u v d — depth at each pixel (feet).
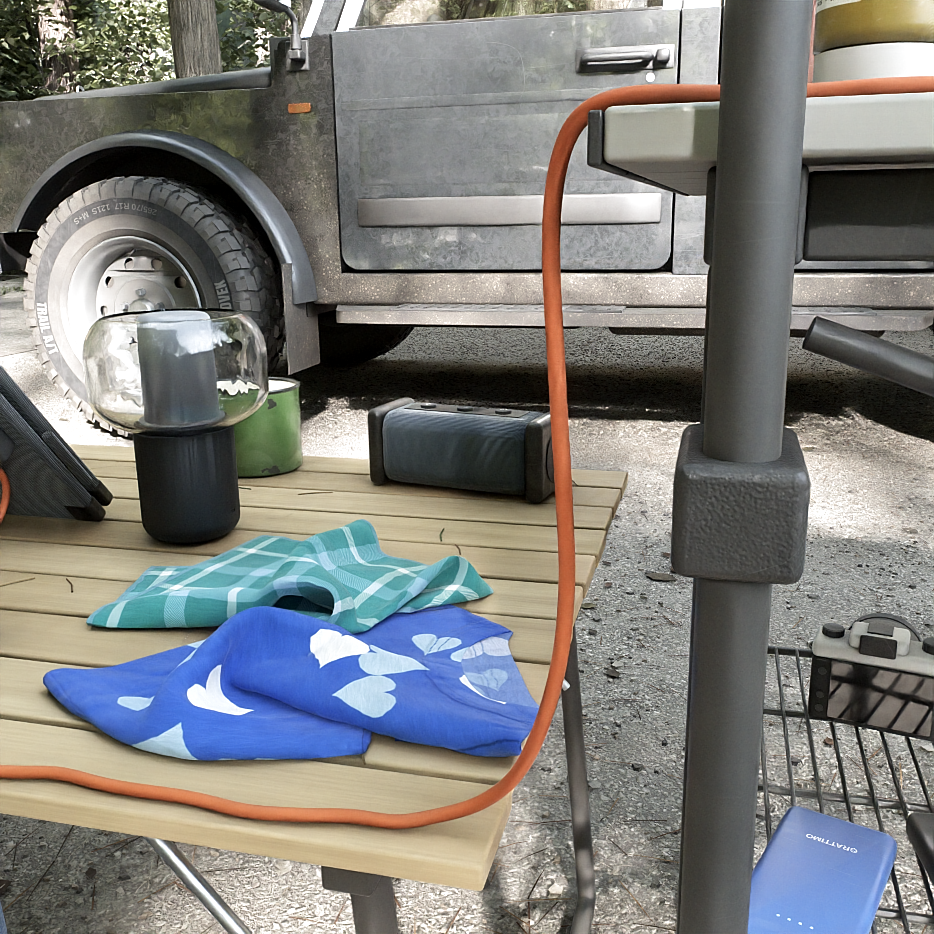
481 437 2.635
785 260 0.728
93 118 9.808
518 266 9.094
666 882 3.375
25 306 10.017
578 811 3.104
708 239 0.826
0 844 3.639
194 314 2.237
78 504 2.449
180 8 26.630
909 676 2.375
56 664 1.723
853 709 2.457
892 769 2.290
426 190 9.134
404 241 9.313
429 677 1.569
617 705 4.587
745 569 0.769
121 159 10.331
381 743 1.449
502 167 8.890
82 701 1.529
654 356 15.503
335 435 10.309
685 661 5.023
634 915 3.219
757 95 0.695
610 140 0.799
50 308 9.918
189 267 9.430
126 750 1.443
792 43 0.686
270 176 9.490
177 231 9.335
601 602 5.797
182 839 1.282
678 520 0.776
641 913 3.228
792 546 0.756
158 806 1.304
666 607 5.668
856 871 1.861
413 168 9.104
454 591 1.936
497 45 8.642
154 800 1.318
